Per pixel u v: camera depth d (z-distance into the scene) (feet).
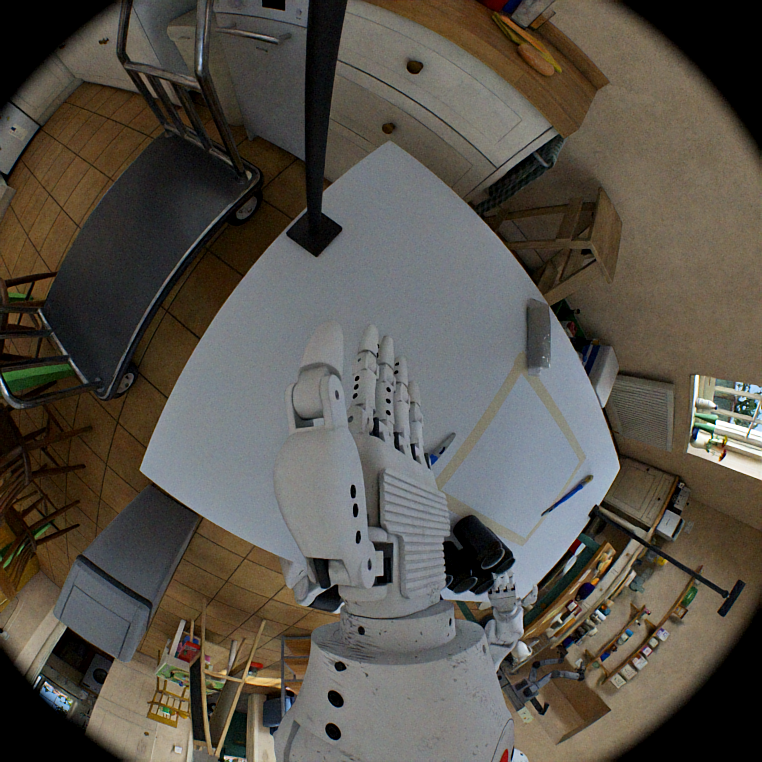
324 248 1.029
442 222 1.142
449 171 1.633
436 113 1.124
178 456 1.026
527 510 1.677
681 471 3.380
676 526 2.938
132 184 1.550
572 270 2.428
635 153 0.878
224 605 3.689
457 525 1.434
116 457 2.809
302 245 0.994
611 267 1.656
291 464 0.172
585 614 3.542
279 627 4.114
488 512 1.545
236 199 1.983
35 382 1.471
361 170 1.005
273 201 2.875
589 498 2.029
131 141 1.838
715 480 1.974
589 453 1.816
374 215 1.064
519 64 0.457
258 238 2.937
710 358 1.468
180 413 1.003
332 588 2.568
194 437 1.036
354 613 0.225
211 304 2.941
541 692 3.155
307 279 1.052
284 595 3.945
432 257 1.161
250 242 2.921
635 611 2.697
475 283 1.235
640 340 2.838
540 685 2.431
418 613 0.226
